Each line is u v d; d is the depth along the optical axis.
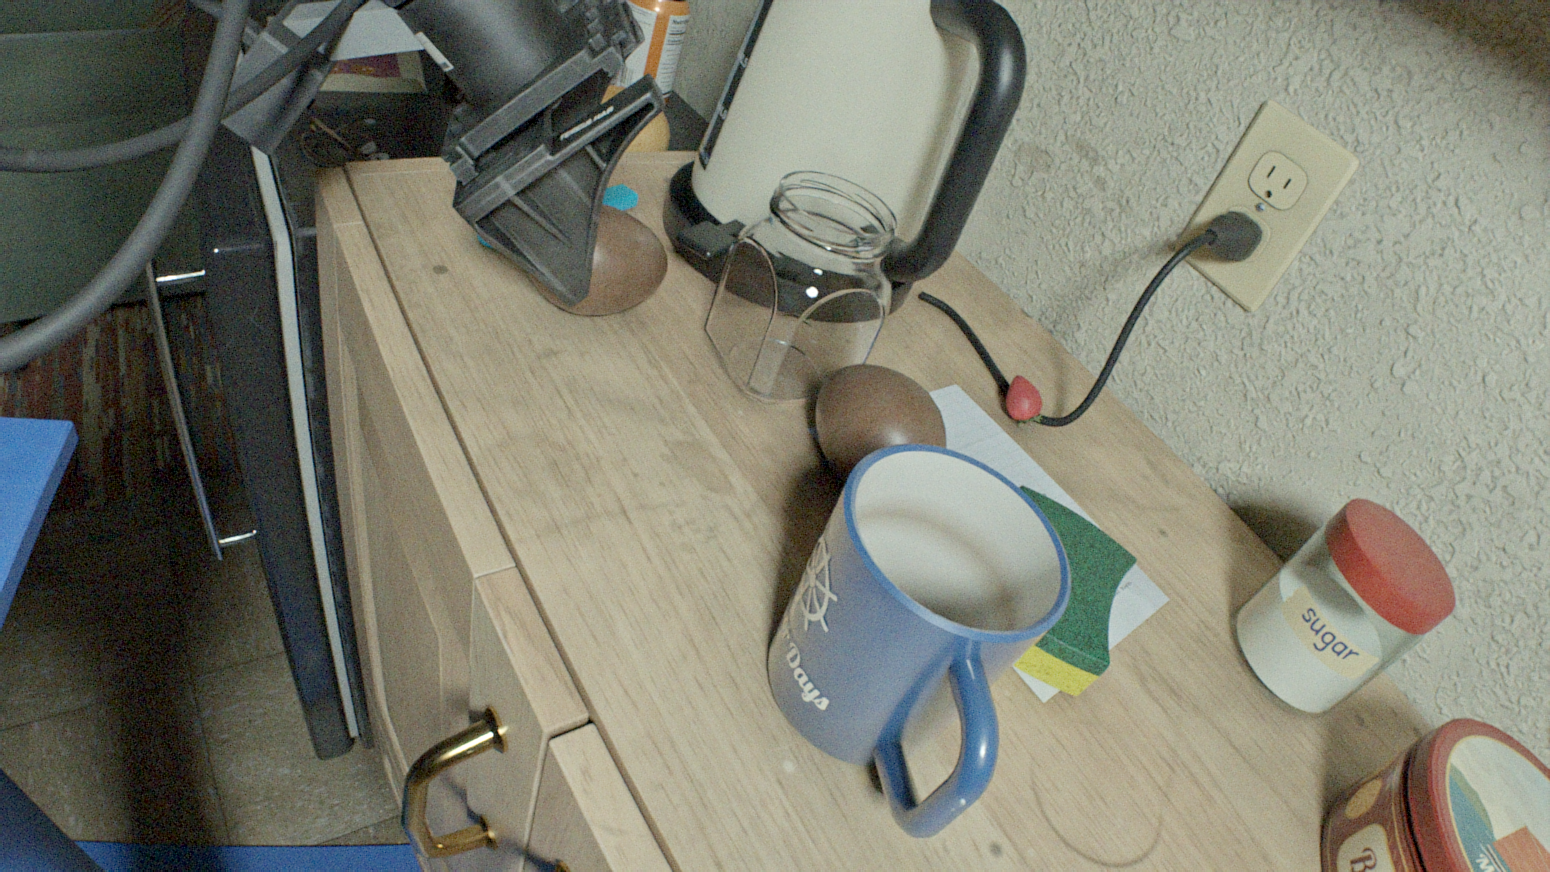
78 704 0.963
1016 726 0.330
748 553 0.355
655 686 0.296
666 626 0.316
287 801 0.990
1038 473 0.460
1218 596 0.433
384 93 0.687
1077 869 0.289
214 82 0.165
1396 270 0.401
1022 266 0.615
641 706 0.289
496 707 0.326
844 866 0.267
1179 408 0.533
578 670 0.291
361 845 0.985
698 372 0.434
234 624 1.135
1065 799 0.311
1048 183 0.580
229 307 0.520
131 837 0.879
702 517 0.362
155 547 1.172
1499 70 0.331
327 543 0.742
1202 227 0.488
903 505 0.304
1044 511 0.392
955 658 0.238
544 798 0.295
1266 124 0.438
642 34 0.381
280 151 0.576
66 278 1.201
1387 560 0.337
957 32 0.389
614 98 0.329
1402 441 0.416
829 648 0.264
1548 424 0.347
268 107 0.300
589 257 0.383
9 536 0.247
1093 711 0.348
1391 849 0.282
